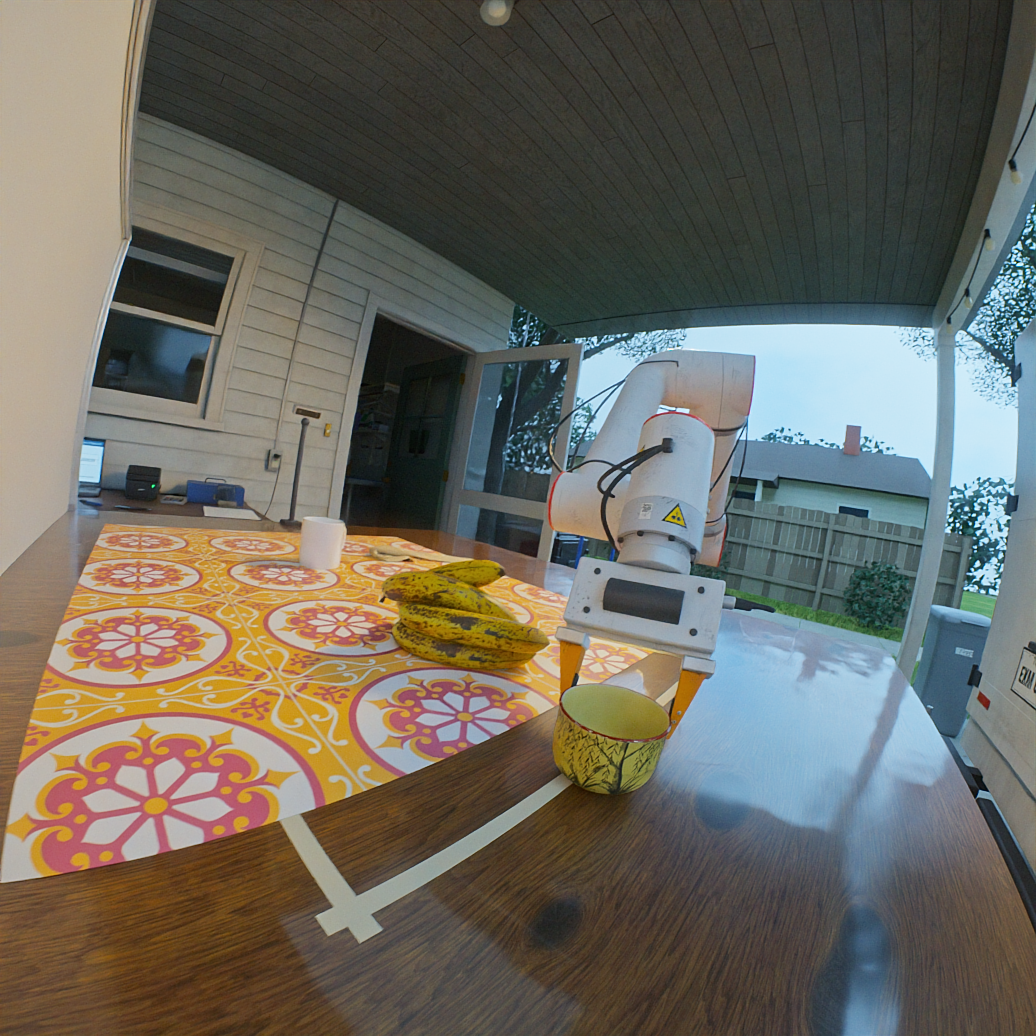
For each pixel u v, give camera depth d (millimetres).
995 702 904
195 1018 63
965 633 1809
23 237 214
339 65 1012
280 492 2085
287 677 335
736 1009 95
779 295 2200
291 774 217
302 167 1632
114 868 106
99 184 366
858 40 565
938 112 644
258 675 323
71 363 546
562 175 1632
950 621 1879
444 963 119
